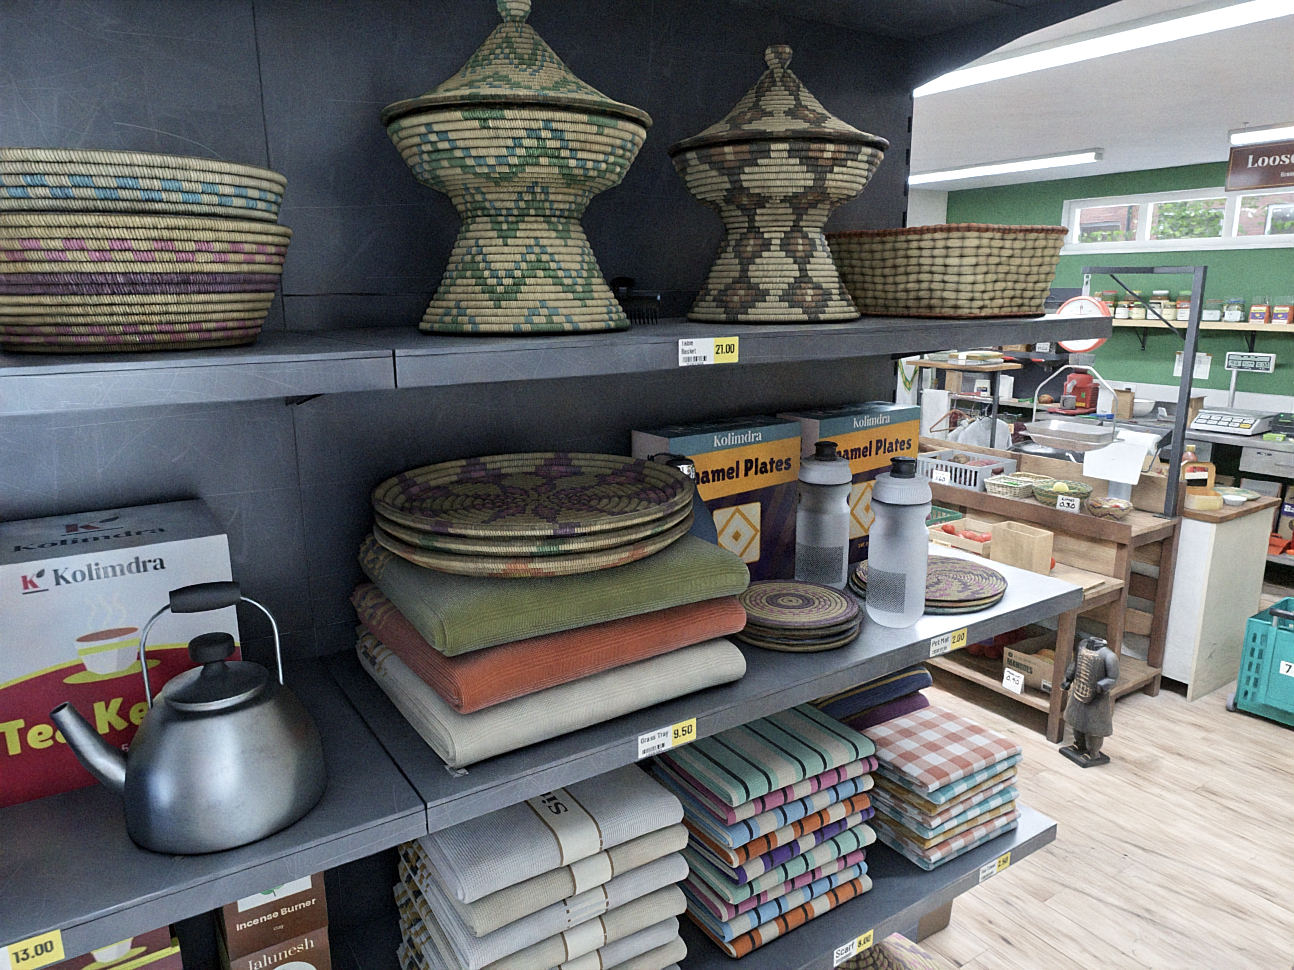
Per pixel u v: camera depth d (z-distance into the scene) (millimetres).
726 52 1240
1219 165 5424
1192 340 3454
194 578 814
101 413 909
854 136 973
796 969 1098
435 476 1072
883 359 1528
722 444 1218
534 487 1051
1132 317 5769
